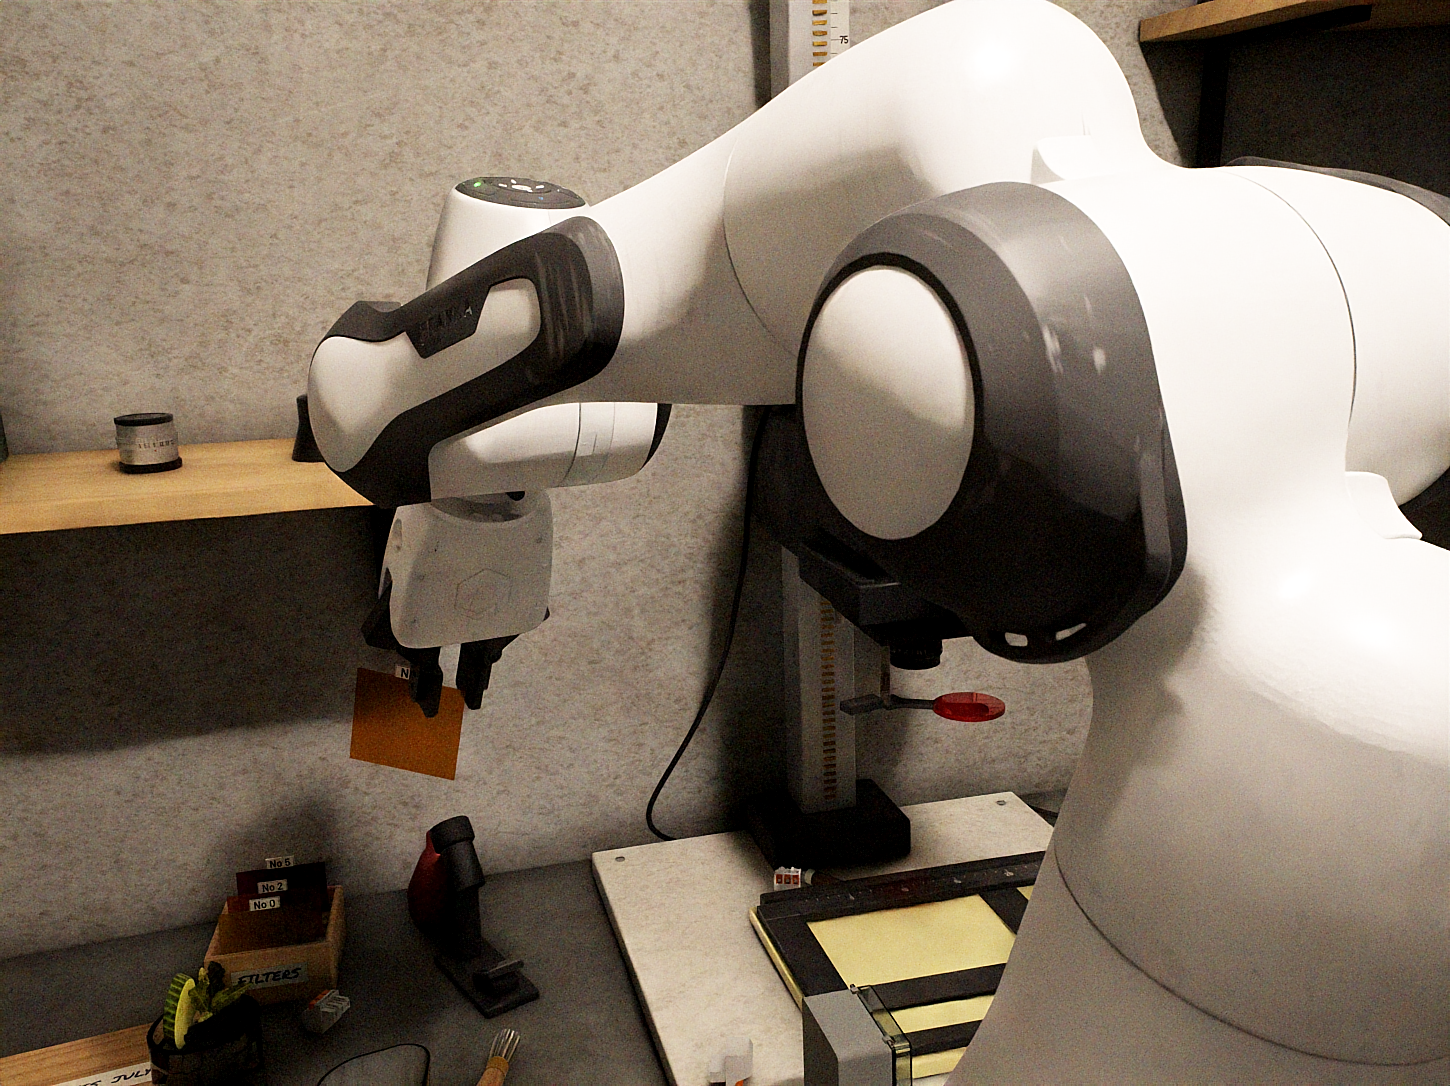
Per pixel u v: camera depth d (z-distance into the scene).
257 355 1.229
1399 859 0.317
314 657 1.305
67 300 1.183
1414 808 0.313
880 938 1.173
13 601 1.230
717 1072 1.011
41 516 0.993
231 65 1.172
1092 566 0.320
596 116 1.252
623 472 0.718
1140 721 0.350
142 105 1.163
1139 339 0.310
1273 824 0.324
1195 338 0.319
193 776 1.304
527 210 0.710
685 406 1.336
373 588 1.303
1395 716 0.310
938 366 0.313
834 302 0.344
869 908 1.210
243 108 1.181
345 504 1.042
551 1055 1.103
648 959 1.184
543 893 1.355
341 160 1.208
